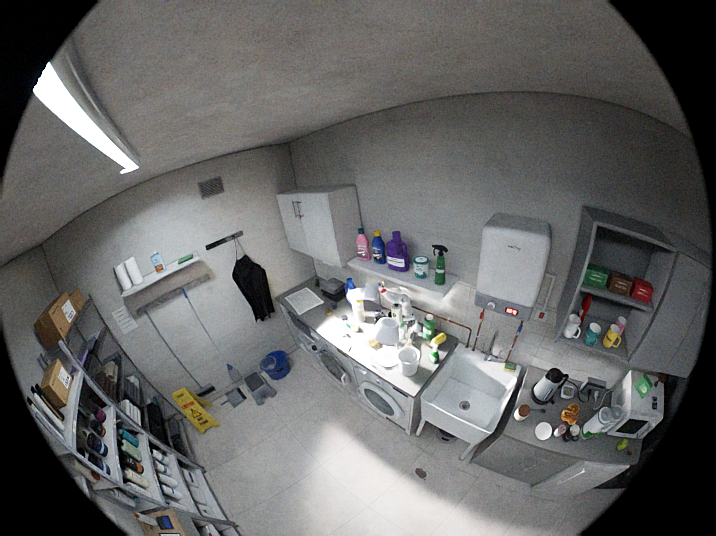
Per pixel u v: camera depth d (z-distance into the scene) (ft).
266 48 1.098
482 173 3.366
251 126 3.507
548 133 2.187
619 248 1.741
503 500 2.204
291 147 7.235
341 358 6.053
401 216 5.128
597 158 1.677
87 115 0.418
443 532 1.946
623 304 1.760
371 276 6.813
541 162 2.491
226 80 1.402
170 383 5.422
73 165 0.865
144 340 4.753
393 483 3.814
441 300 5.167
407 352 4.644
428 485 3.525
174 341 5.585
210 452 4.524
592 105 1.338
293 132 5.422
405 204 4.907
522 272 2.642
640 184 1.113
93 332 3.244
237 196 6.494
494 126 2.822
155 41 0.438
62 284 2.313
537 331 3.429
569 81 1.181
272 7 0.632
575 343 2.142
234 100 1.971
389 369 4.709
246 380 7.080
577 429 1.623
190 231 5.625
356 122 4.862
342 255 5.976
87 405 1.554
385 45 1.348
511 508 1.815
